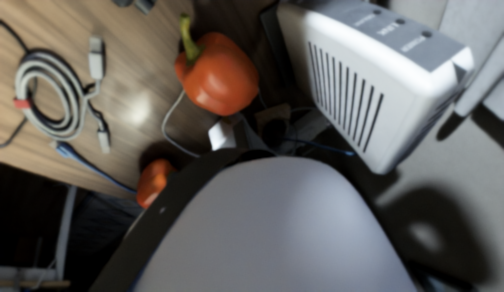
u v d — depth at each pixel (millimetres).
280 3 157
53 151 186
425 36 71
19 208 994
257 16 177
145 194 245
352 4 108
